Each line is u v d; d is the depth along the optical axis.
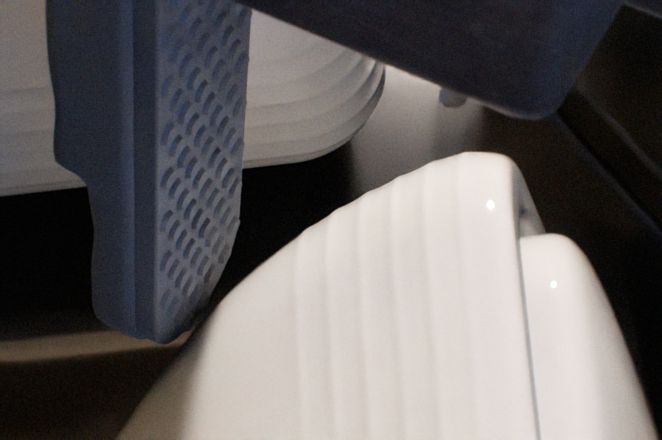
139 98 0.229
